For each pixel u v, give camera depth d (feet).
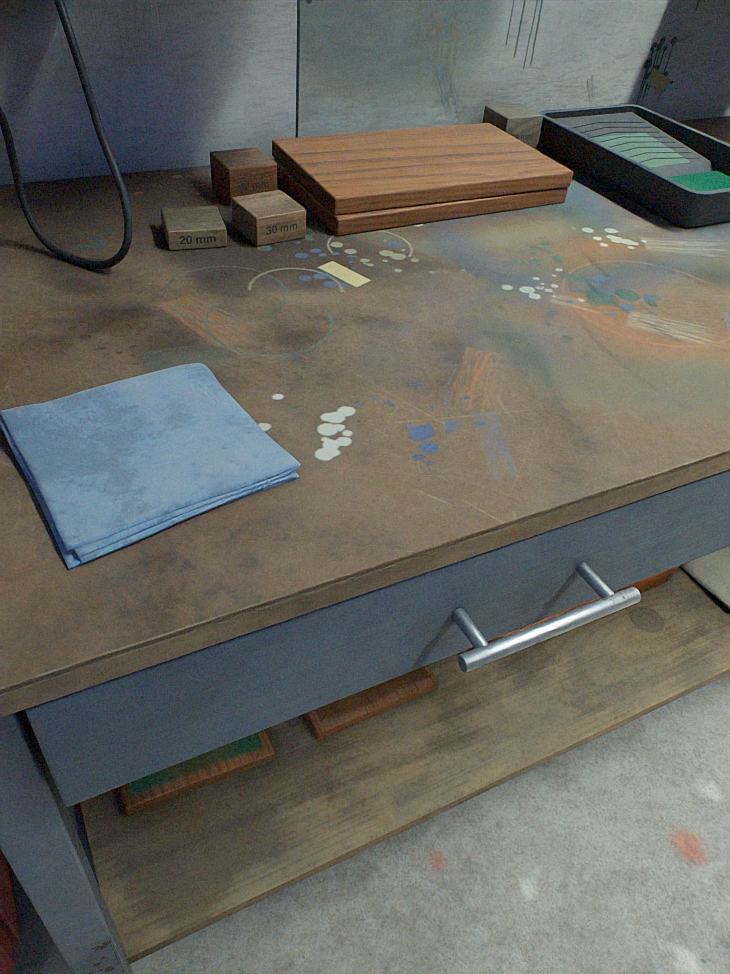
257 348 1.998
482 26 3.117
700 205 2.743
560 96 3.497
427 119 3.267
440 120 3.298
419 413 1.834
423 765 3.098
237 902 2.665
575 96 3.534
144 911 2.623
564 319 2.237
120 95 2.675
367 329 2.112
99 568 1.400
